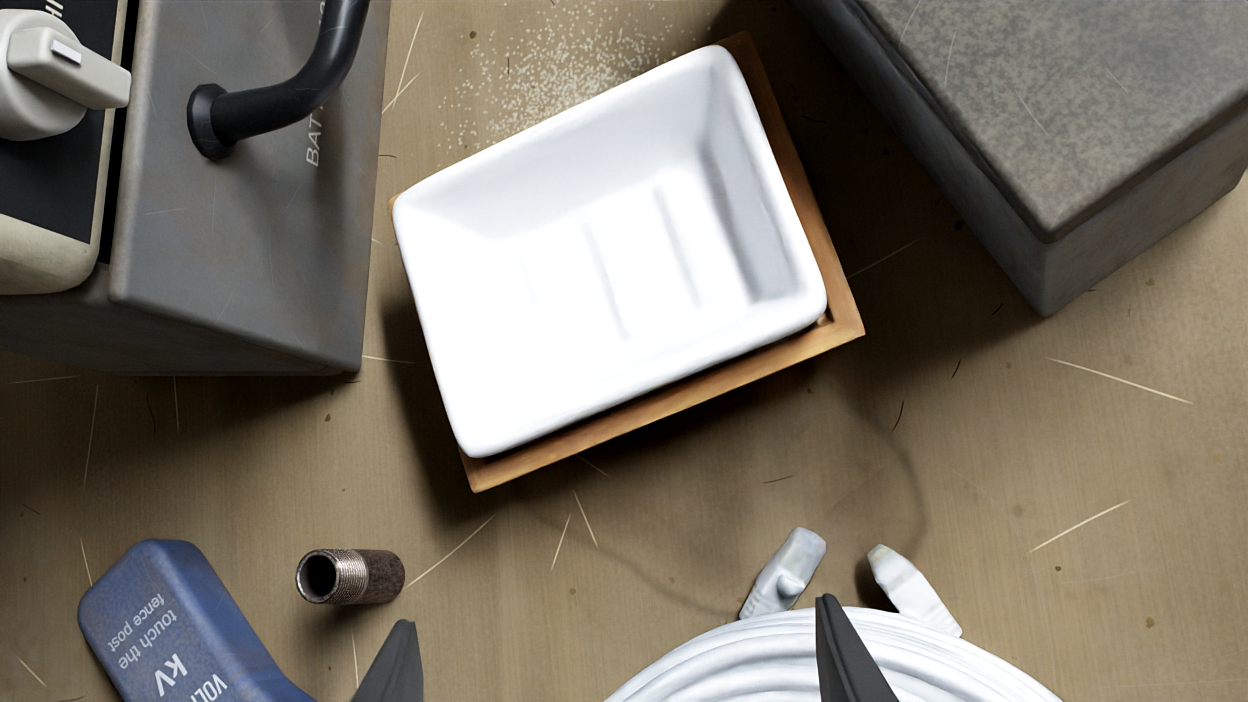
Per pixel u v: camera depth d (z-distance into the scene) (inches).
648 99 13.88
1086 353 13.69
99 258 16.86
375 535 16.19
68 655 17.46
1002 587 13.60
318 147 15.41
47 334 14.23
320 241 15.48
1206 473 13.12
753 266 14.10
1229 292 13.32
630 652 14.85
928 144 12.87
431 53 17.06
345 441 16.55
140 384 17.79
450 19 17.04
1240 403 13.12
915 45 11.06
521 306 15.05
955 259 14.32
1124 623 13.15
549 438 14.09
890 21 11.17
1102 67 10.50
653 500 15.04
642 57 16.01
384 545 16.13
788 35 15.41
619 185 14.77
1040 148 10.56
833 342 13.19
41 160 11.12
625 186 14.77
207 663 15.53
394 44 17.28
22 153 10.91
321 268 15.50
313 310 15.33
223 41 13.63
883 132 14.82
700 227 14.36
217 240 13.53
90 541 17.64
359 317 16.37
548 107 16.34
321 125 15.50
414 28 17.21
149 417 17.65
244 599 16.68
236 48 13.85
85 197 11.63
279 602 16.50
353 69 16.22
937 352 14.22
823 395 14.57
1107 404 13.54
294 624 16.38
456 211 14.77
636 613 14.90
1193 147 10.72
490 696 15.33
